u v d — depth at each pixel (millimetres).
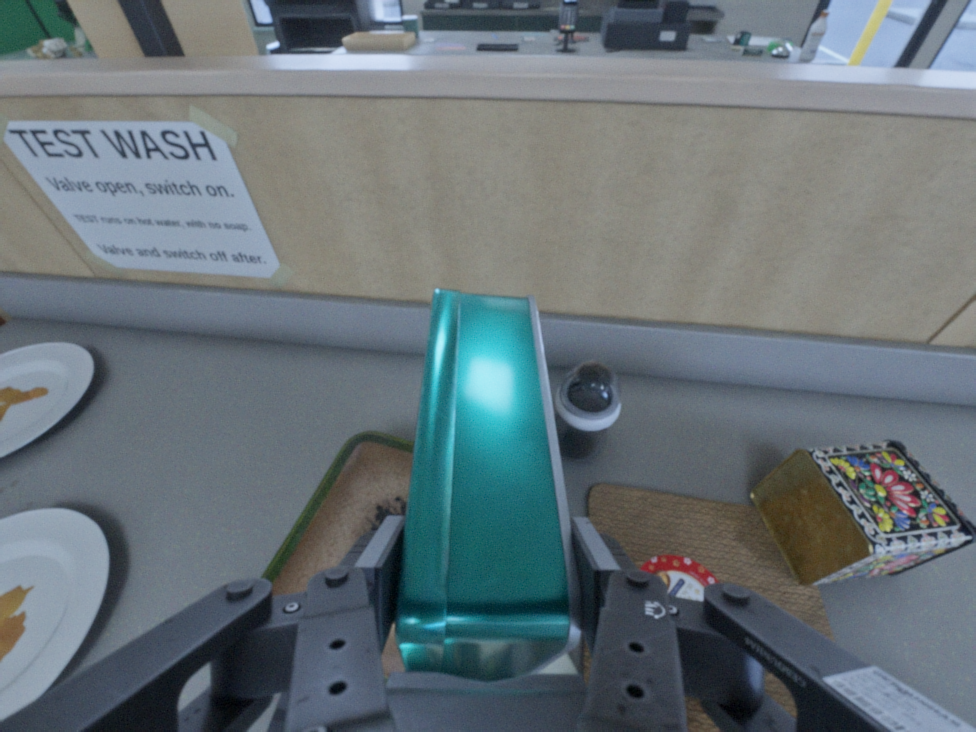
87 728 52
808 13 3235
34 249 605
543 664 132
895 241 420
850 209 404
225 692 78
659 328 525
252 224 517
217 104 416
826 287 471
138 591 406
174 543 439
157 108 427
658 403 556
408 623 103
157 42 442
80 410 563
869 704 56
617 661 58
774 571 407
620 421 537
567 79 356
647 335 533
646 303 524
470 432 141
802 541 392
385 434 428
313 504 375
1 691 342
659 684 54
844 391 555
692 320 533
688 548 424
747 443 512
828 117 351
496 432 143
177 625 73
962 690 341
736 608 79
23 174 510
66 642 361
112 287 610
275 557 346
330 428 537
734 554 419
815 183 392
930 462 488
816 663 64
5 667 358
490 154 417
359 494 368
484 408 149
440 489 125
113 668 62
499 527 120
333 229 508
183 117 431
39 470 500
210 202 501
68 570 412
